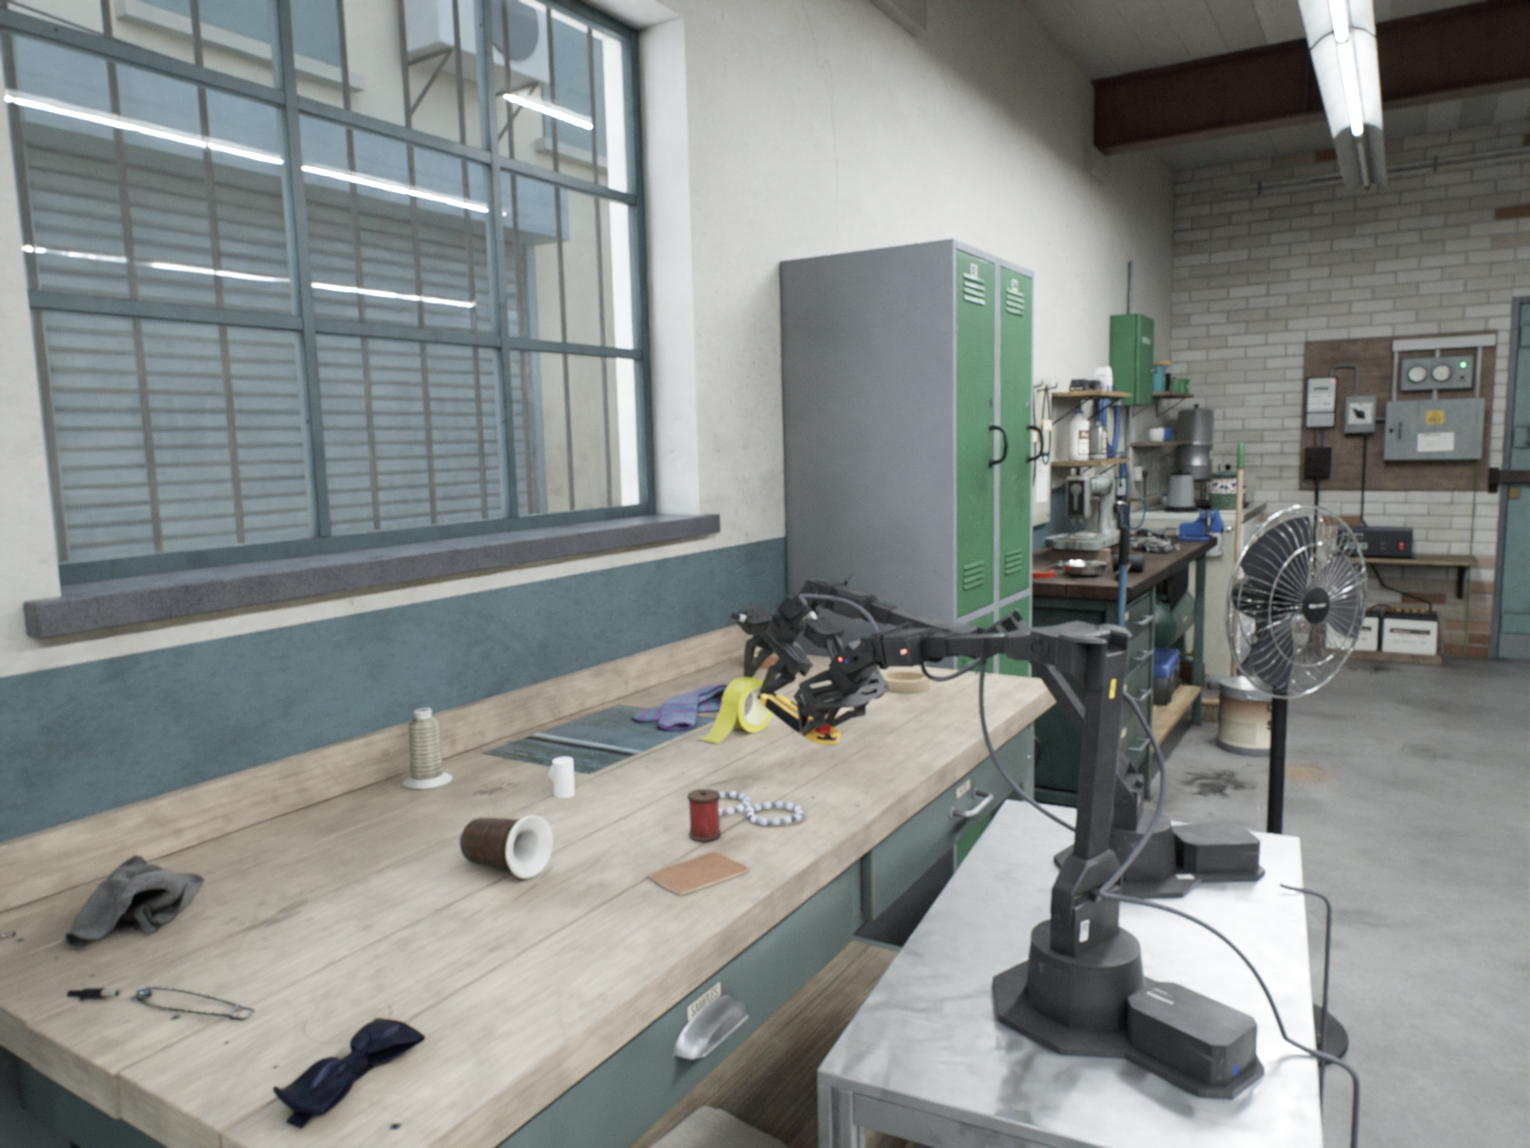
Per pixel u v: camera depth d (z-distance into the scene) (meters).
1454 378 5.856
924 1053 1.128
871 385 2.447
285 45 1.546
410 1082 0.827
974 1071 1.094
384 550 1.665
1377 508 6.208
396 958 1.028
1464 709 4.952
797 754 1.662
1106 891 1.196
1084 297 4.913
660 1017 1.043
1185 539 4.550
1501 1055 2.238
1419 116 5.526
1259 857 1.553
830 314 2.481
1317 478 6.302
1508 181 5.694
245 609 1.404
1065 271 4.626
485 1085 0.820
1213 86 4.624
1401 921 2.854
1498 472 5.814
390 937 1.073
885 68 2.991
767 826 1.356
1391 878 3.126
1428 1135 1.992
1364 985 2.532
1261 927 1.394
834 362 2.491
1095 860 1.169
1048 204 4.368
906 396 2.403
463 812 1.436
